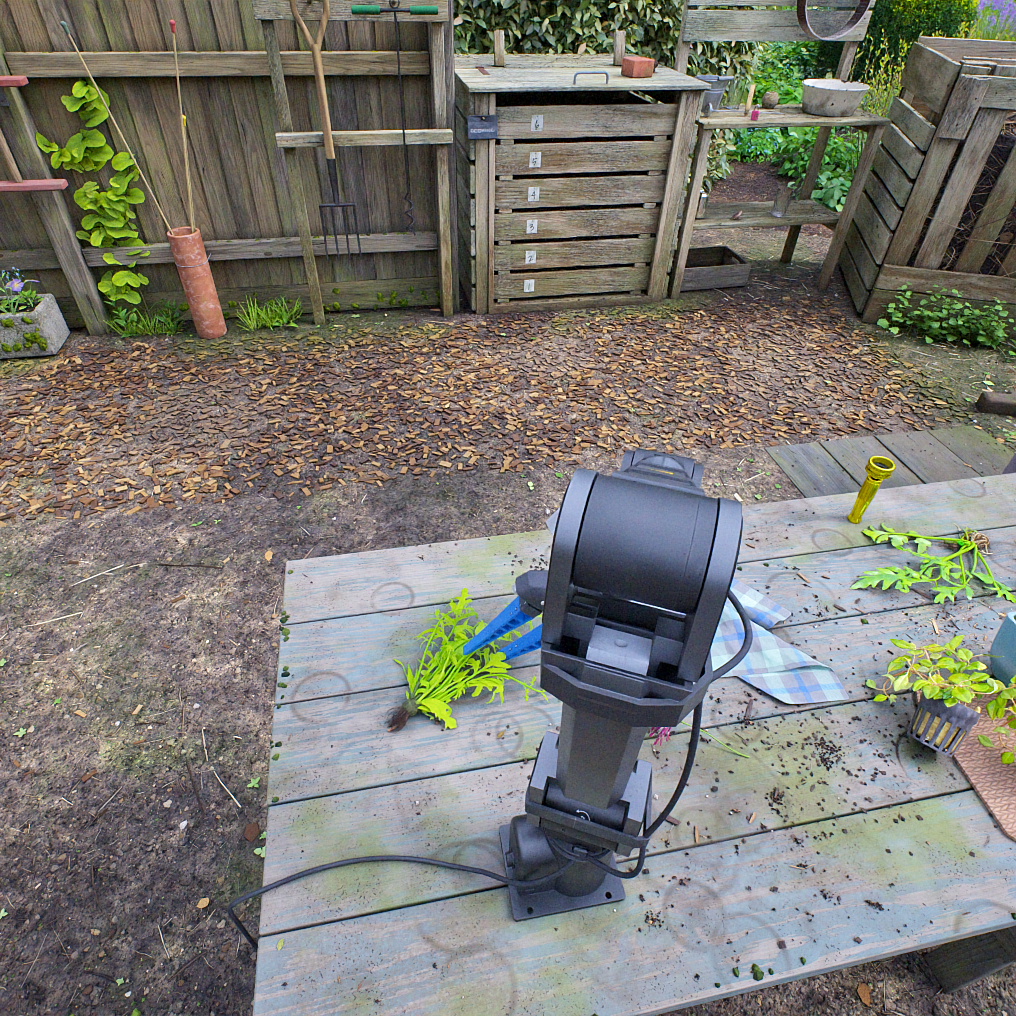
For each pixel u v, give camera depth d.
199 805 1.398
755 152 5.260
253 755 1.487
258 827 1.369
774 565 0.890
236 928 1.227
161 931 1.221
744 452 2.412
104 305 2.988
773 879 0.591
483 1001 0.519
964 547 0.912
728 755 0.680
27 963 1.182
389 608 0.821
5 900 1.257
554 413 2.599
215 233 2.918
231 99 2.611
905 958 1.210
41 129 2.554
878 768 0.673
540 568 0.878
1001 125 2.675
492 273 3.126
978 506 0.993
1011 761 0.668
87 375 2.740
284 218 2.927
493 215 2.952
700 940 0.553
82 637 1.728
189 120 2.625
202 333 2.996
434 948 0.545
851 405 2.688
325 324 3.142
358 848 0.604
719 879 0.590
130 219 2.815
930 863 0.603
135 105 2.560
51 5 2.329
